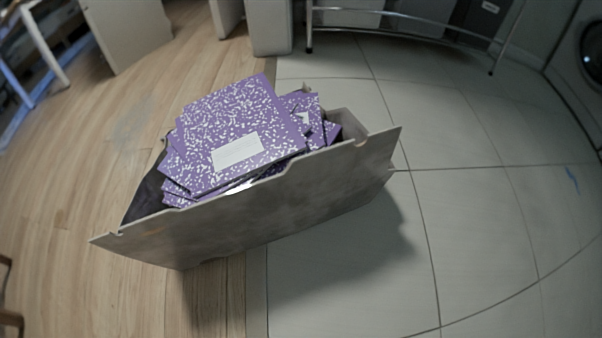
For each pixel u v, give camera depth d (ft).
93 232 1.219
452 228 1.274
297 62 2.203
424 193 1.412
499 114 1.906
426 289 1.087
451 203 1.367
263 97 1.309
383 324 1.002
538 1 1.610
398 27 2.109
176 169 1.190
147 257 0.827
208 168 1.087
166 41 2.776
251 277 1.141
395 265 1.176
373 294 1.096
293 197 0.870
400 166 1.525
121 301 0.989
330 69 2.131
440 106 1.888
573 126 2.021
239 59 2.280
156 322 0.959
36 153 1.712
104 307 0.941
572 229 1.136
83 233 1.204
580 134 1.935
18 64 3.733
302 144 1.093
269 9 1.789
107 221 1.278
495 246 1.179
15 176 1.497
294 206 0.946
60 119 2.051
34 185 1.424
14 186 1.400
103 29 1.788
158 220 0.630
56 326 0.730
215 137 1.189
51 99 2.532
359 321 1.020
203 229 0.805
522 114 1.963
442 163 1.540
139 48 2.472
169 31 2.695
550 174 1.485
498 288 1.021
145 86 2.149
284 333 0.991
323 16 2.033
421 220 1.315
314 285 1.133
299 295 1.104
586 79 1.599
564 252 1.040
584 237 1.057
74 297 0.919
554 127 1.915
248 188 0.692
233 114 1.265
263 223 0.974
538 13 1.811
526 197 1.361
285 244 1.254
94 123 1.882
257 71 2.127
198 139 1.201
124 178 1.479
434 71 2.230
